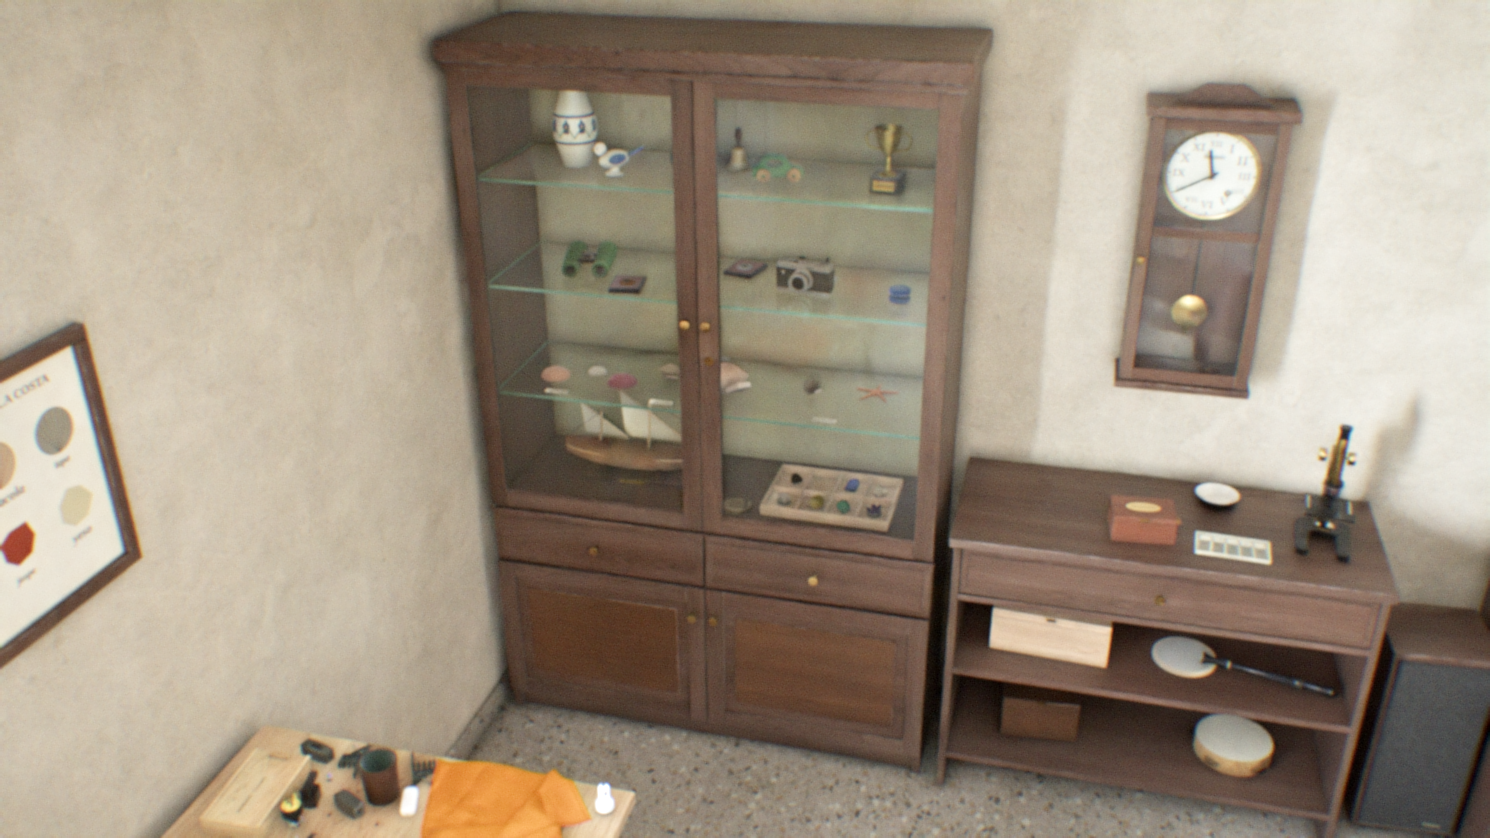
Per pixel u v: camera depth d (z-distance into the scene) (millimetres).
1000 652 3456
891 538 3295
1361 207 3074
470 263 3261
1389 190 3043
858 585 3376
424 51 3051
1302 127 3032
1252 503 3358
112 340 2161
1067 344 3406
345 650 2999
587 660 3728
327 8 2653
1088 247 3282
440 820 2423
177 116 2255
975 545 3202
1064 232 3281
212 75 2332
